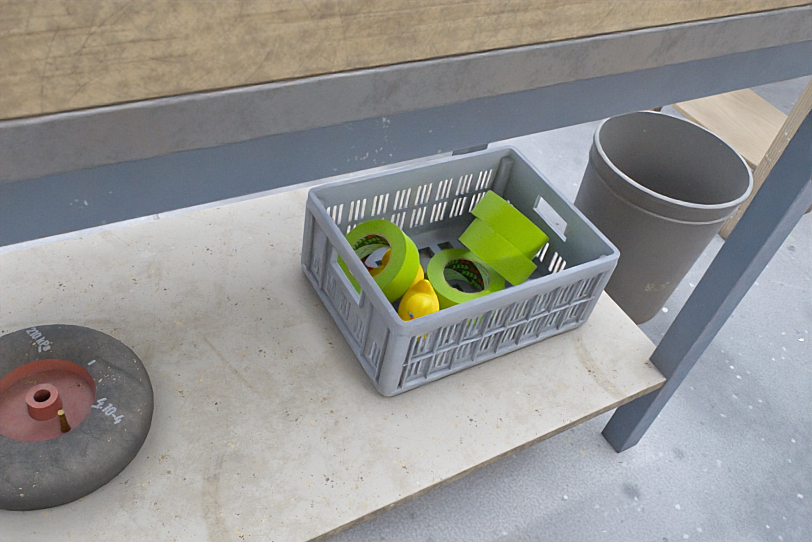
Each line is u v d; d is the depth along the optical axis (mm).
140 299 1131
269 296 1178
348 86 405
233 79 366
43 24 303
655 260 1423
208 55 350
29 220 398
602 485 1292
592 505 1260
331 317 1167
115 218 426
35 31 303
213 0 332
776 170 932
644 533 1239
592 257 1173
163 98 356
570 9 450
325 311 1174
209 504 919
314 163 474
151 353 1064
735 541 1255
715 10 523
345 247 1038
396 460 1005
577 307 1210
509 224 1168
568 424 1099
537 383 1139
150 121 359
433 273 1188
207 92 365
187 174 430
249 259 1228
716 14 527
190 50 343
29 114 326
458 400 1093
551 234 1247
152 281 1161
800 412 1486
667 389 1213
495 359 1160
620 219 1393
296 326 1143
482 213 1193
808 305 1725
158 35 330
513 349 1158
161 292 1148
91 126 345
